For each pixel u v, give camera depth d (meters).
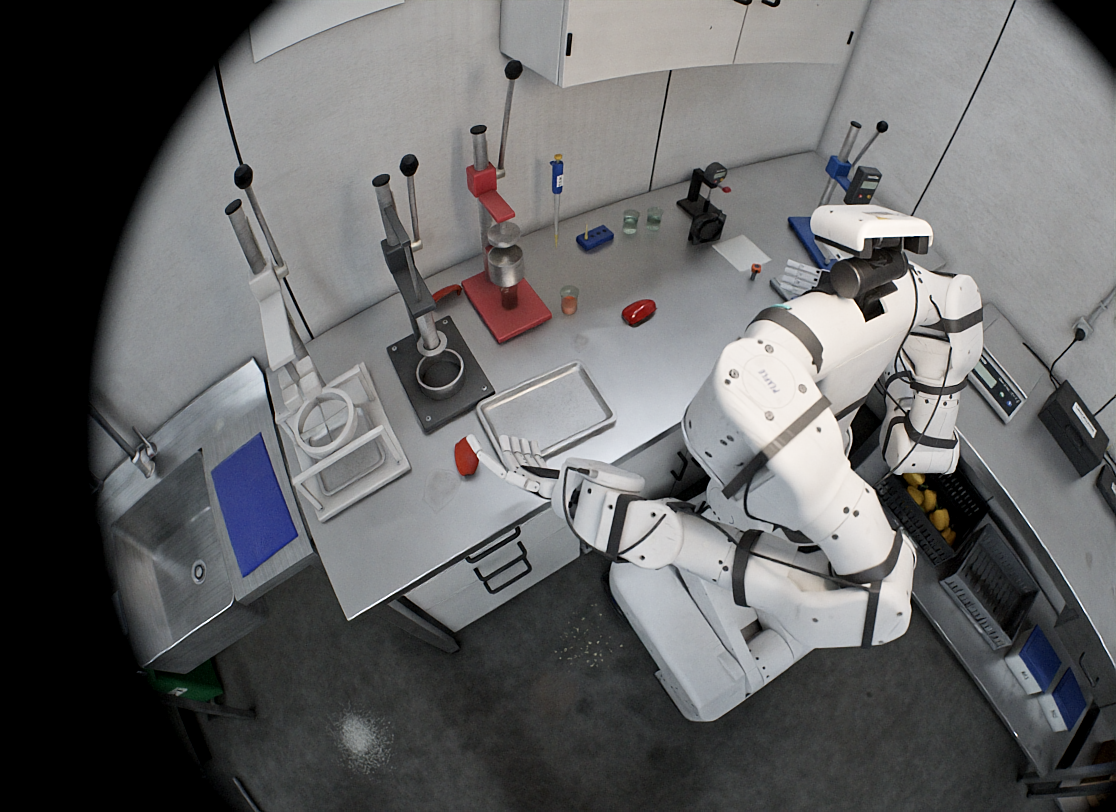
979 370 1.307
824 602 0.554
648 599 1.423
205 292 0.753
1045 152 1.083
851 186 1.255
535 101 1.014
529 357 1.148
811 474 0.500
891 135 1.538
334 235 0.936
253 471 0.901
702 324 1.264
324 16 0.516
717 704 1.341
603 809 1.398
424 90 0.812
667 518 0.628
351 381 1.025
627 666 1.667
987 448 1.223
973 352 0.743
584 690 1.604
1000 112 1.137
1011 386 1.278
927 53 1.211
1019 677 1.553
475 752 1.429
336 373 1.055
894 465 0.887
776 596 0.601
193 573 0.908
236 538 0.821
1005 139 1.181
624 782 1.459
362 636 1.544
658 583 1.450
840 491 0.526
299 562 0.844
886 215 0.551
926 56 1.222
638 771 1.485
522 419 1.068
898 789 1.506
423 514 0.940
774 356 0.531
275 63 0.524
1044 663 1.495
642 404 1.130
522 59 0.792
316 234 0.897
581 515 0.685
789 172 1.698
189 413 0.889
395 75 0.737
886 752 1.586
